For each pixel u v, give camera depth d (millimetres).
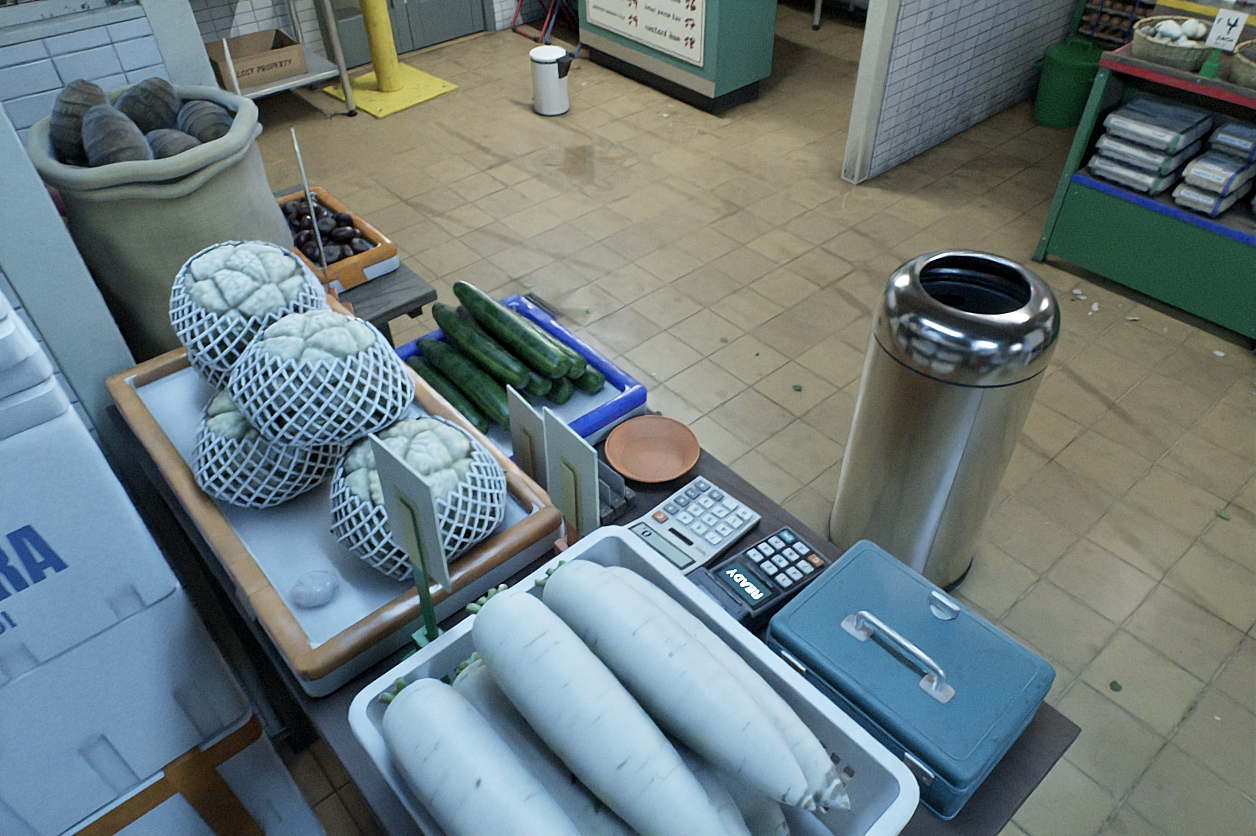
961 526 2016
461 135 4163
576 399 1353
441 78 4671
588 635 703
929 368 1732
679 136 4133
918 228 3494
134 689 1060
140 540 959
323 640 876
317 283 1030
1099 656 2067
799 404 2729
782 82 4585
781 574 1088
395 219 3592
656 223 3549
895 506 2000
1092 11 4354
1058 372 2829
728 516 1187
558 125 4235
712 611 783
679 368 2866
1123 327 3000
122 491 926
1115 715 1958
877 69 3444
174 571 1410
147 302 1221
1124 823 1788
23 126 1551
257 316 941
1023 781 933
